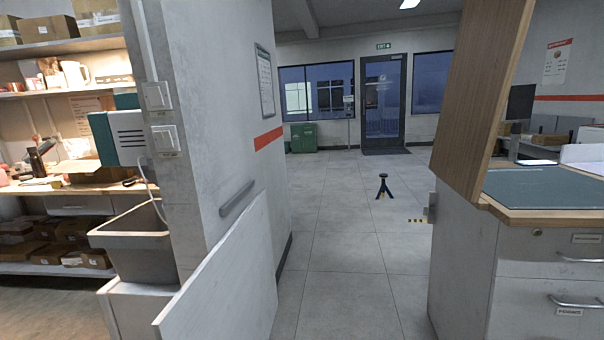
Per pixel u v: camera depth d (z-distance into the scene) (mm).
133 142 888
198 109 889
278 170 1966
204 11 950
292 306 1635
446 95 1111
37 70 2091
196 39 890
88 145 2202
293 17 5001
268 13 1820
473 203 868
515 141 2281
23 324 1659
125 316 1108
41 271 1891
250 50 1427
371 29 5690
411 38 5621
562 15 3575
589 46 3205
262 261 1306
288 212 2274
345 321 1498
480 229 897
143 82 787
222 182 1048
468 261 992
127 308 1093
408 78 5840
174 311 614
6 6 2074
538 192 876
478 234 911
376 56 5818
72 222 2260
